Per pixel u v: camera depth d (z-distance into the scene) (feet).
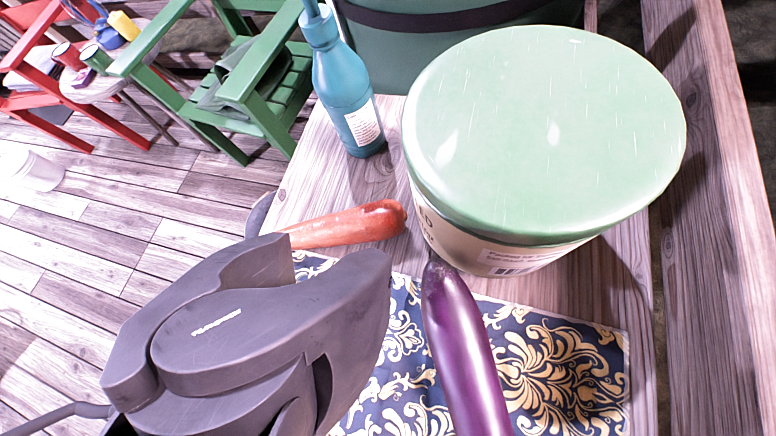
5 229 5.349
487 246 0.534
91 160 5.625
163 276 4.191
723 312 0.760
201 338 0.314
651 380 0.651
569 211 0.420
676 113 0.445
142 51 2.931
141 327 0.326
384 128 1.096
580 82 0.505
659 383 2.654
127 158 5.417
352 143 0.967
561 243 0.457
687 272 0.905
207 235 4.321
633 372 0.663
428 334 0.677
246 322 0.339
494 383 0.606
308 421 0.391
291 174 1.098
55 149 6.037
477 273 0.780
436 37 1.466
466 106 0.534
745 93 3.571
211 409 0.282
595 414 0.645
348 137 0.938
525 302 0.767
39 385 3.895
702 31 1.043
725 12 4.103
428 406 0.716
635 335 0.690
